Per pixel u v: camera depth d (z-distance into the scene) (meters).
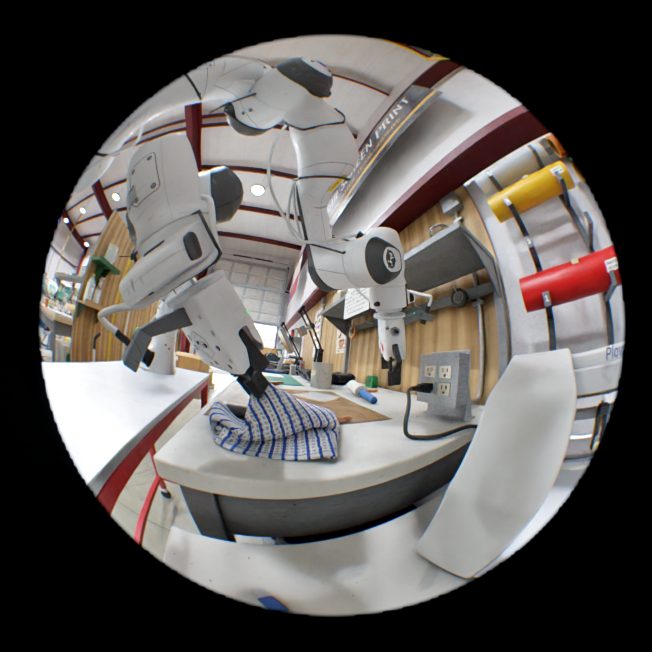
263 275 6.824
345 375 1.013
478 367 0.489
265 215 5.107
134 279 0.066
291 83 0.076
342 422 0.346
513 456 0.059
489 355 0.456
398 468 0.176
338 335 1.734
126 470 0.051
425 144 0.753
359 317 1.401
